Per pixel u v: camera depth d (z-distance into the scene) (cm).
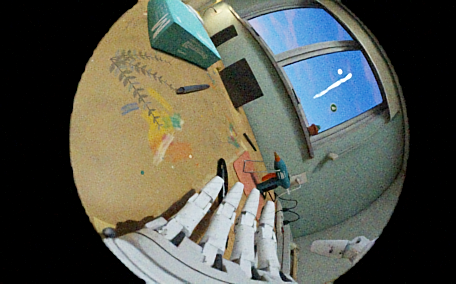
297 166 56.6
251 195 9.4
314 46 44.9
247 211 7.6
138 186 5.8
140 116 7.9
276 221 42.0
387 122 24.0
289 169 58.4
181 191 9.9
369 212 29.2
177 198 9.0
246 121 55.4
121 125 5.7
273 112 56.5
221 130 24.7
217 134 22.3
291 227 63.2
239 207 19.3
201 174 13.9
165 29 7.9
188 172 11.9
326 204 52.4
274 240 5.5
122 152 5.4
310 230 58.2
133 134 6.8
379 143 32.0
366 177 38.7
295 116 53.1
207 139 18.3
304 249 46.6
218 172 17.0
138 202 5.2
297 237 62.7
